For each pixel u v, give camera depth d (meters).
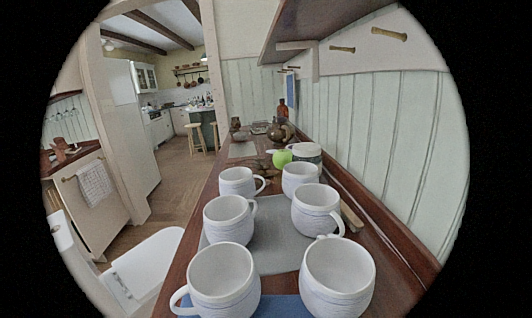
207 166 3.206
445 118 0.214
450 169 0.214
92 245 1.298
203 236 0.403
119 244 1.618
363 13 0.326
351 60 0.405
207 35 1.256
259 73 1.383
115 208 1.638
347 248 0.260
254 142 1.040
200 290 0.267
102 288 0.584
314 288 0.205
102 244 1.408
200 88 5.738
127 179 1.726
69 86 1.183
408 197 0.304
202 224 0.443
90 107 1.397
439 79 0.212
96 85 1.381
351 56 0.402
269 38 0.523
